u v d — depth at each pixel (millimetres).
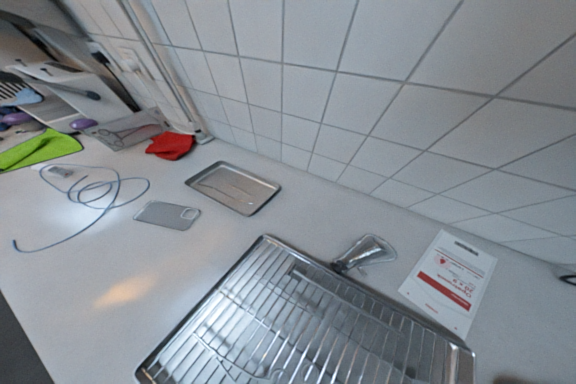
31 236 356
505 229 313
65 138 597
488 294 293
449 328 261
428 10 155
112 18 366
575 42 133
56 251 336
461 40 159
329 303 265
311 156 422
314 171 470
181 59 365
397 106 233
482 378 228
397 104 231
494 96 180
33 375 765
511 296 291
